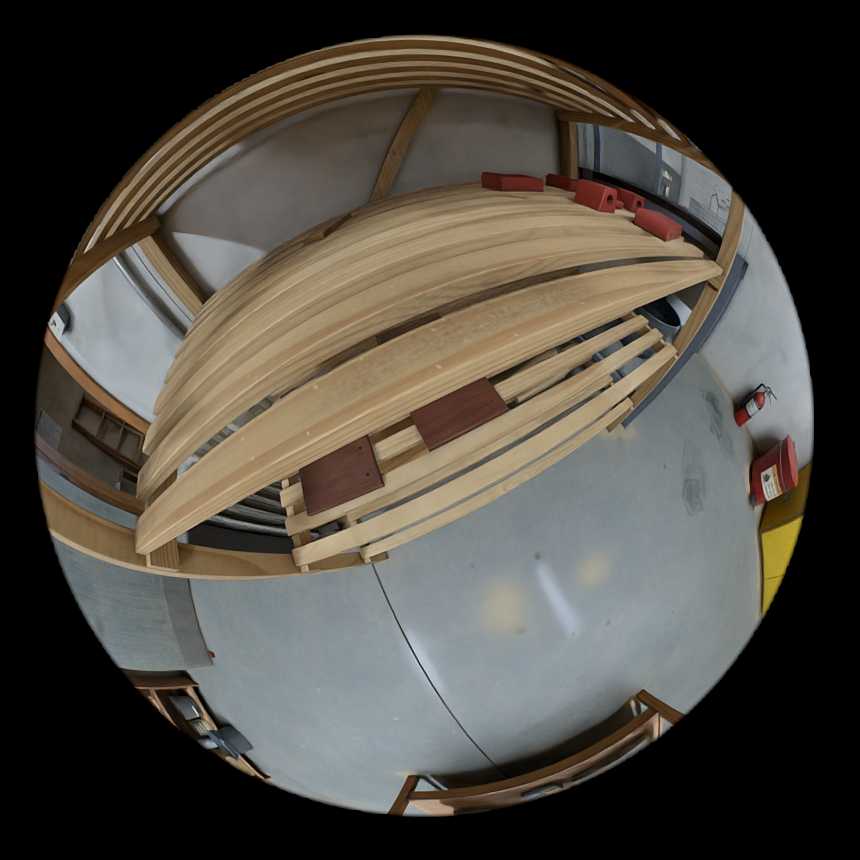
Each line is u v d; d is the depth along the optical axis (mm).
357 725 386
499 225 153
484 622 593
